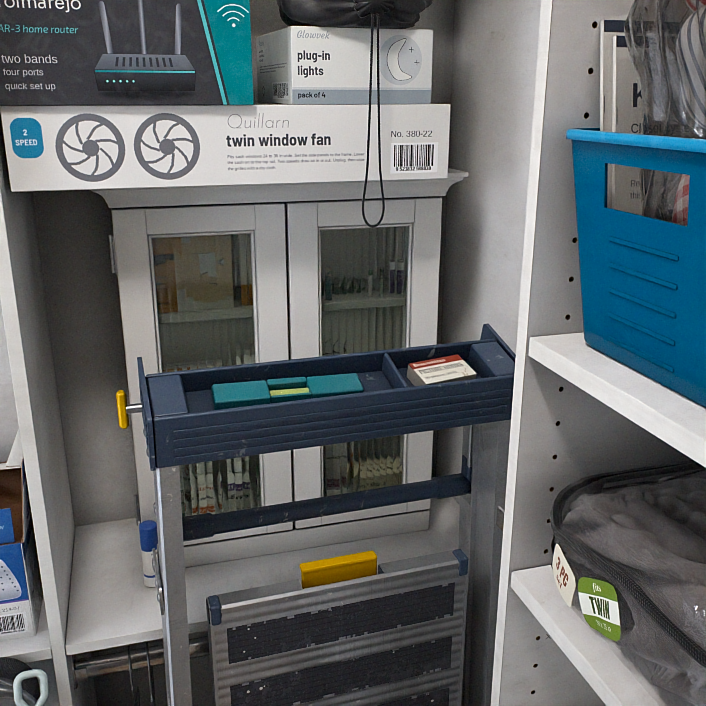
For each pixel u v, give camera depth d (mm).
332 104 922
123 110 857
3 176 846
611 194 595
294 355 1108
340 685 1014
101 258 1162
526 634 742
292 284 1075
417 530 1264
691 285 481
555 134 593
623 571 555
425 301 1140
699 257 469
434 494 1045
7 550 975
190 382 877
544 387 661
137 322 1031
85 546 1223
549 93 582
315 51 896
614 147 530
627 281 545
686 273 484
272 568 1167
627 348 559
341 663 1004
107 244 1158
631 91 582
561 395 669
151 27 832
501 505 992
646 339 537
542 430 674
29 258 1005
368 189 1057
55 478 1070
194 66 855
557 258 627
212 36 850
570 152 601
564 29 570
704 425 470
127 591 1112
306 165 933
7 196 862
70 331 1182
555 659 763
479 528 1057
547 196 607
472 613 1113
